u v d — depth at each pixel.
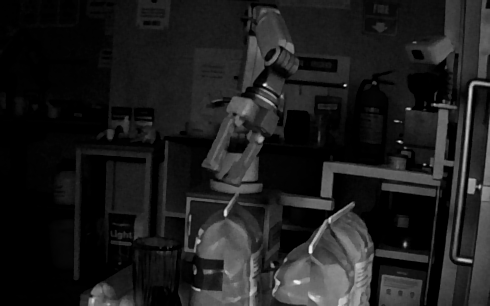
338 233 1.170
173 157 4.060
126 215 4.369
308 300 0.990
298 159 4.163
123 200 4.548
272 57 1.238
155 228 4.538
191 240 1.736
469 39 2.258
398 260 3.444
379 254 2.894
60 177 5.206
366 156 3.904
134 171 4.478
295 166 4.179
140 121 4.300
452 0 2.547
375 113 3.834
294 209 3.940
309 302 0.990
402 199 4.081
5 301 3.827
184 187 4.303
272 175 4.229
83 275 4.405
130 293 1.353
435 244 2.823
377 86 3.856
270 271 1.735
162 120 4.343
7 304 3.781
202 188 1.757
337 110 3.939
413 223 3.489
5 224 4.988
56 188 5.234
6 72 5.671
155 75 4.280
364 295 1.255
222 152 1.231
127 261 4.388
